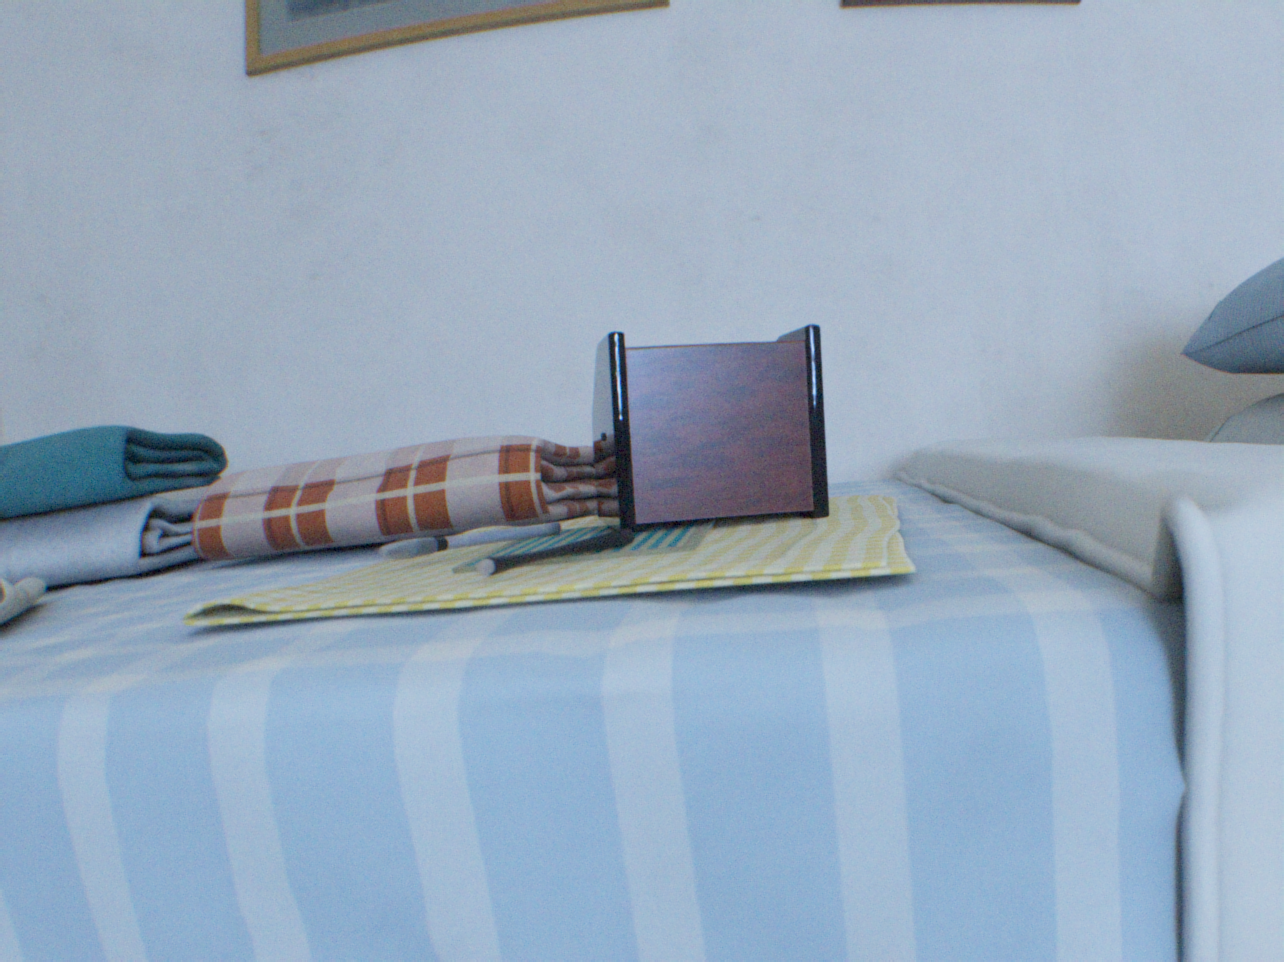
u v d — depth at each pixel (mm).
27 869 357
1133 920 376
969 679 364
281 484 867
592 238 1262
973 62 1245
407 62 1202
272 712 355
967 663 365
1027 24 1238
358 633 433
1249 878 371
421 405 1288
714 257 1275
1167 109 1266
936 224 1282
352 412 1283
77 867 355
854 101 1247
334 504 844
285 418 1279
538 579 496
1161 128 1271
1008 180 1276
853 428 1324
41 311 1224
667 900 374
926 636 373
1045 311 1309
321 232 1237
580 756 362
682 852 370
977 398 1325
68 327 1232
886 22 1229
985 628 374
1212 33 1248
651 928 375
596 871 370
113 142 1189
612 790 365
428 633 415
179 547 1043
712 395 670
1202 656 350
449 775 357
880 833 367
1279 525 358
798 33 1227
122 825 352
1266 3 1242
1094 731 366
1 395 1241
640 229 1264
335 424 1285
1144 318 1317
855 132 1255
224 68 1183
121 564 856
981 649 369
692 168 1253
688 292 1282
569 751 361
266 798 352
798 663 365
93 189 1199
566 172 1244
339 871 358
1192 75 1259
